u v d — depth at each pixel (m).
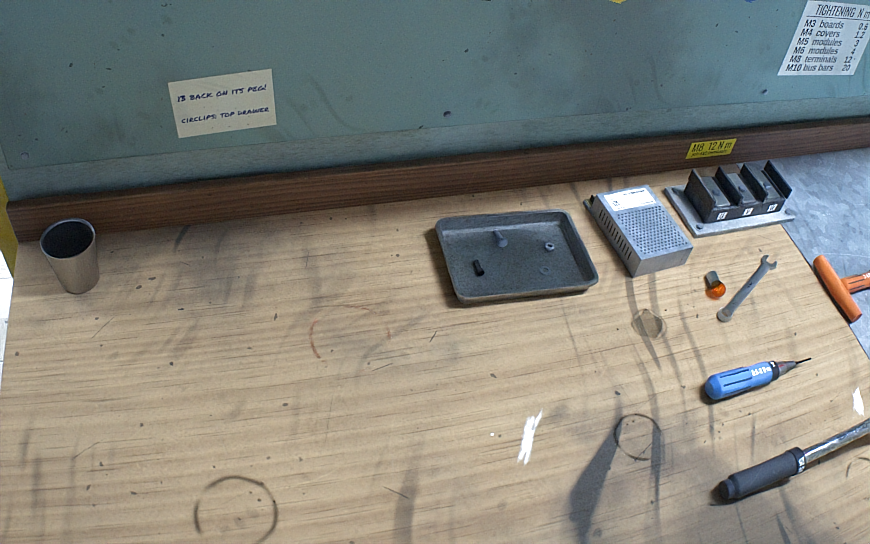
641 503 0.769
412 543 0.741
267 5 0.863
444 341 0.938
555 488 0.787
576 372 0.904
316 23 0.893
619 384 0.890
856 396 0.858
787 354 0.917
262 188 1.049
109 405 0.852
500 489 0.788
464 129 1.083
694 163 1.191
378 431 0.842
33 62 0.852
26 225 1.014
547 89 1.032
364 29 0.911
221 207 1.060
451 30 0.935
